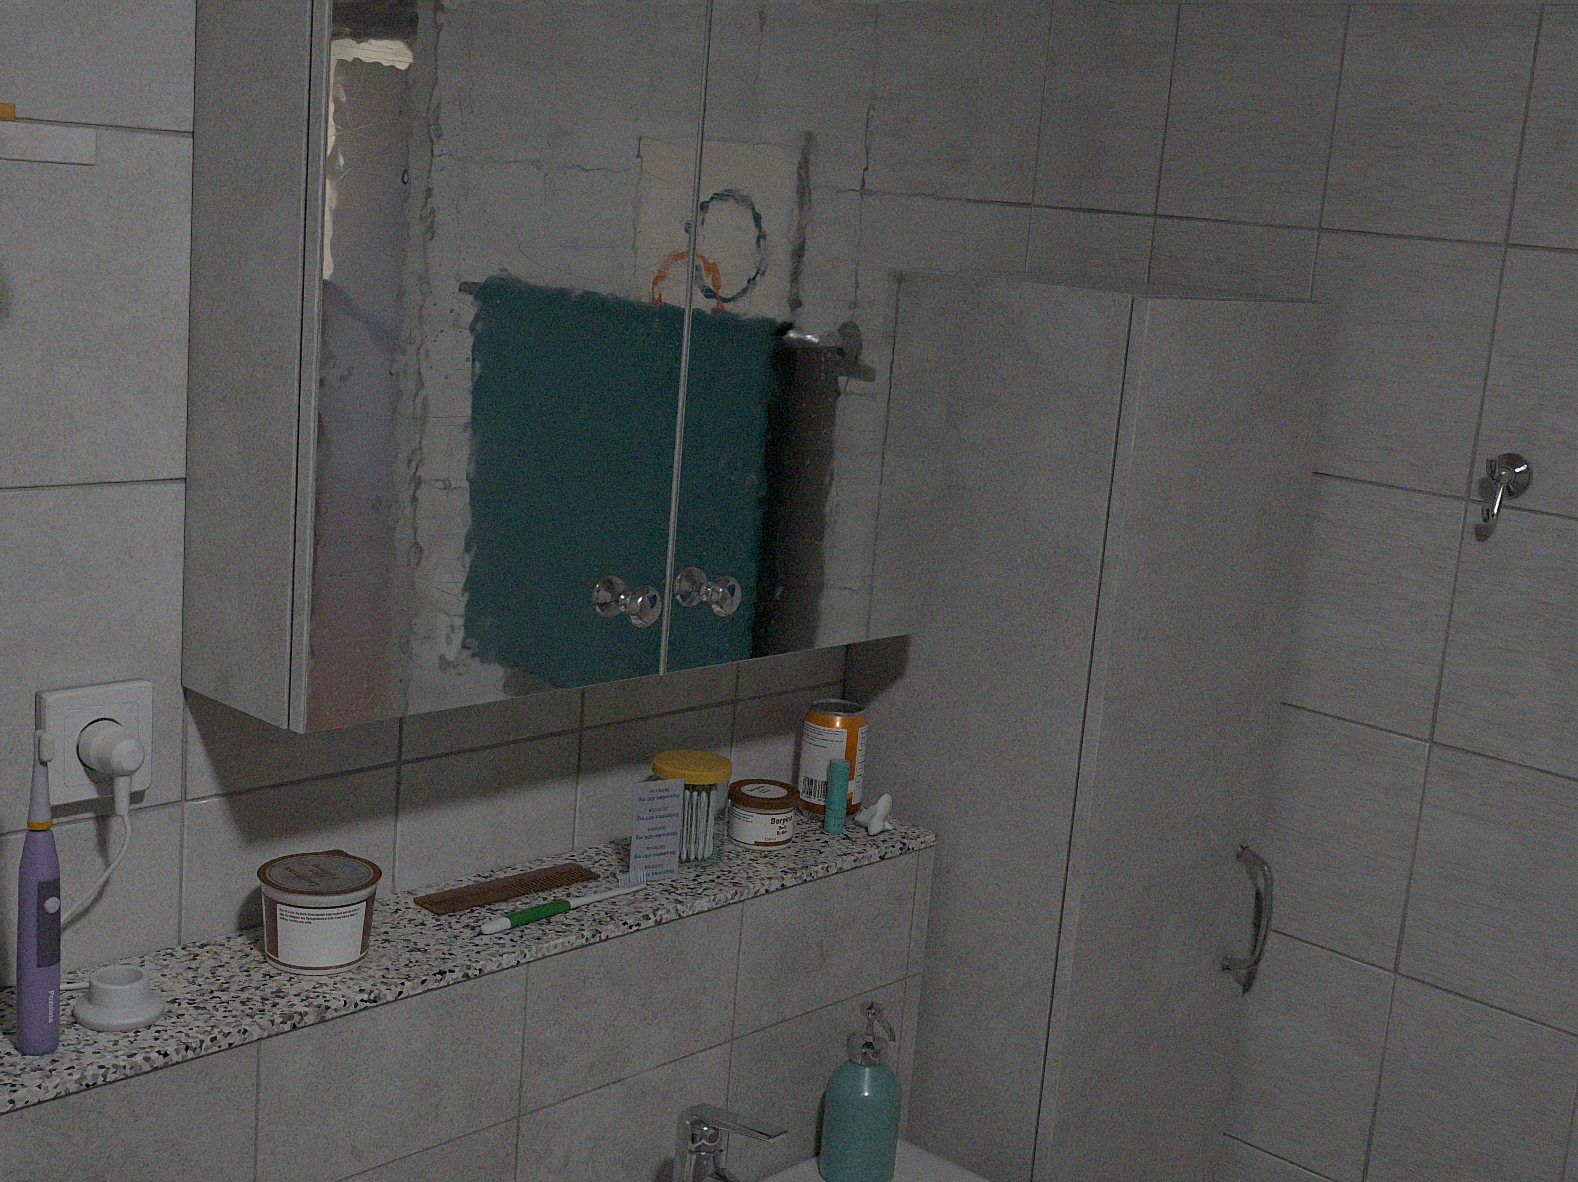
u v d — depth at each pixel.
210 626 1.488
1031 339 1.902
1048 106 2.171
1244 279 2.155
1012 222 2.165
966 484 1.971
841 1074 1.884
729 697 1.983
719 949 1.798
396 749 1.691
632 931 1.705
